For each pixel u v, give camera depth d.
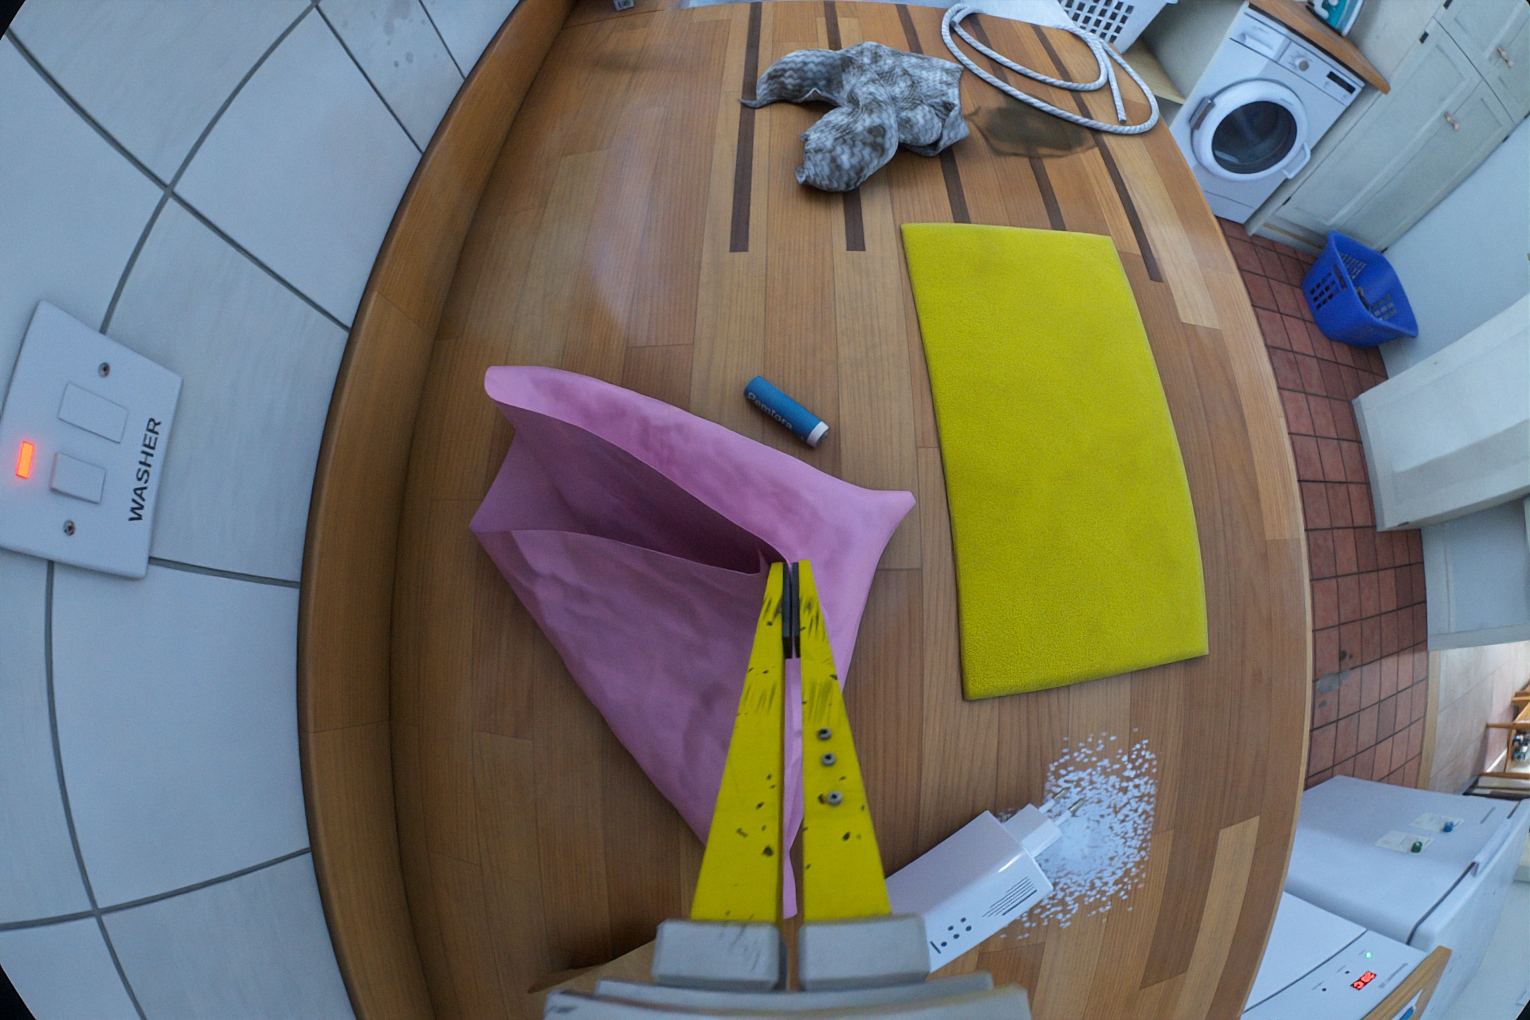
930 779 0.245
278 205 0.167
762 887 0.075
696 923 0.069
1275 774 0.224
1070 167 0.327
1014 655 0.251
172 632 0.125
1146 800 0.232
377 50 0.195
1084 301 0.295
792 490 0.240
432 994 0.216
